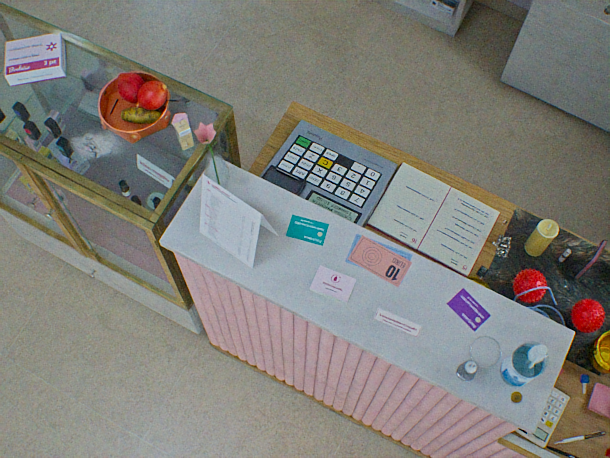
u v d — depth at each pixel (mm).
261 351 2272
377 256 1665
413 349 1588
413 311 1620
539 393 1555
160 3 3231
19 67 1848
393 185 2049
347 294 1617
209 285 1862
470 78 3111
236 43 3153
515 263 1981
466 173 2939
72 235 2237
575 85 2827
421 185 2051
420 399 1833
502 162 2961
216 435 2537
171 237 1674
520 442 1804
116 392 2584
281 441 2535
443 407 1777
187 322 2512
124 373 2611
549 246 2002
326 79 3091
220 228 1612
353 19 3214
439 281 1647
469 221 2014
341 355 1824
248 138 2977
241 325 2072
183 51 3133
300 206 1709
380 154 2099
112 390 2587
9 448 2497
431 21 3176
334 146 2068
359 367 1843
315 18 3212
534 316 1620
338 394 2240
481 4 3266
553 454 1793
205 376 2614
